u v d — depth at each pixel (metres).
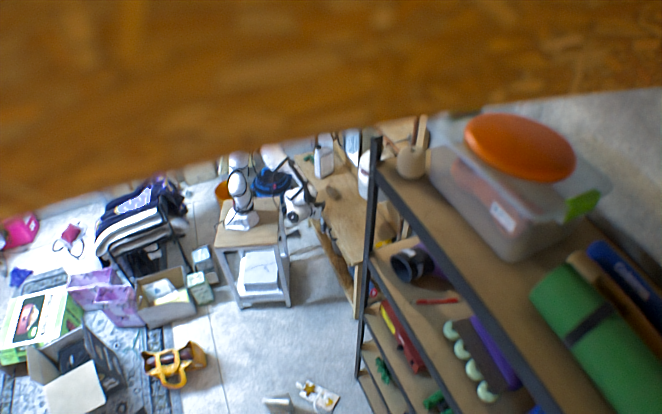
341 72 0.283
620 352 0.442
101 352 1.912
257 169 3.200
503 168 0.646
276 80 0.266
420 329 1.031
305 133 0.310
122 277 2.710
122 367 2.120
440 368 0.934
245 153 0.299
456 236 0.774
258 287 2.450
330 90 0.291
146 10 0.193
